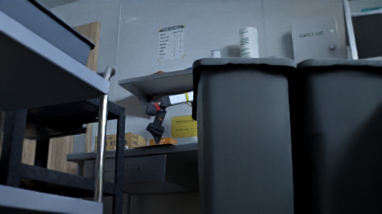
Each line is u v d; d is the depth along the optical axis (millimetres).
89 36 3115
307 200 1077
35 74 1022
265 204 958
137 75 3167
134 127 3037
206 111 1036
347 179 977
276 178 979
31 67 979
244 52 2665
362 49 2375
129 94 3141
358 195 965
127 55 3261
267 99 1035
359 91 1043
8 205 765
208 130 1019
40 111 2030
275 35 2852
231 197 962
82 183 1656
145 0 3369
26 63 956
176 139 2885
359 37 2230
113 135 2401
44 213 907
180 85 2864
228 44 2964
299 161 1148
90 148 2844
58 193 2065
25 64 961
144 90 2953
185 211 2701
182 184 2270
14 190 786
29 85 1095
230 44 2958
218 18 3061
